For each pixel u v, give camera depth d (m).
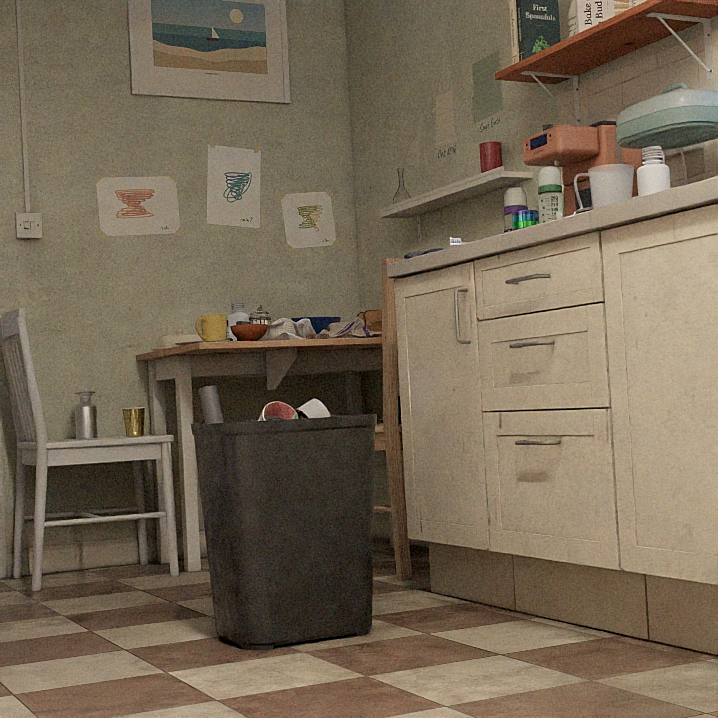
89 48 4.526
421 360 3.332
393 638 2.815
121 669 2.632
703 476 2.378
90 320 4.476
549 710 2.102
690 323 2.396
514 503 2.955
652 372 2.500
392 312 3.734
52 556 4.359
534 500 2.881
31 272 4.393
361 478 2.865
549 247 2.789
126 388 4.520
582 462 2.712
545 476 2.838
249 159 4.775
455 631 2.859
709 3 3.021
